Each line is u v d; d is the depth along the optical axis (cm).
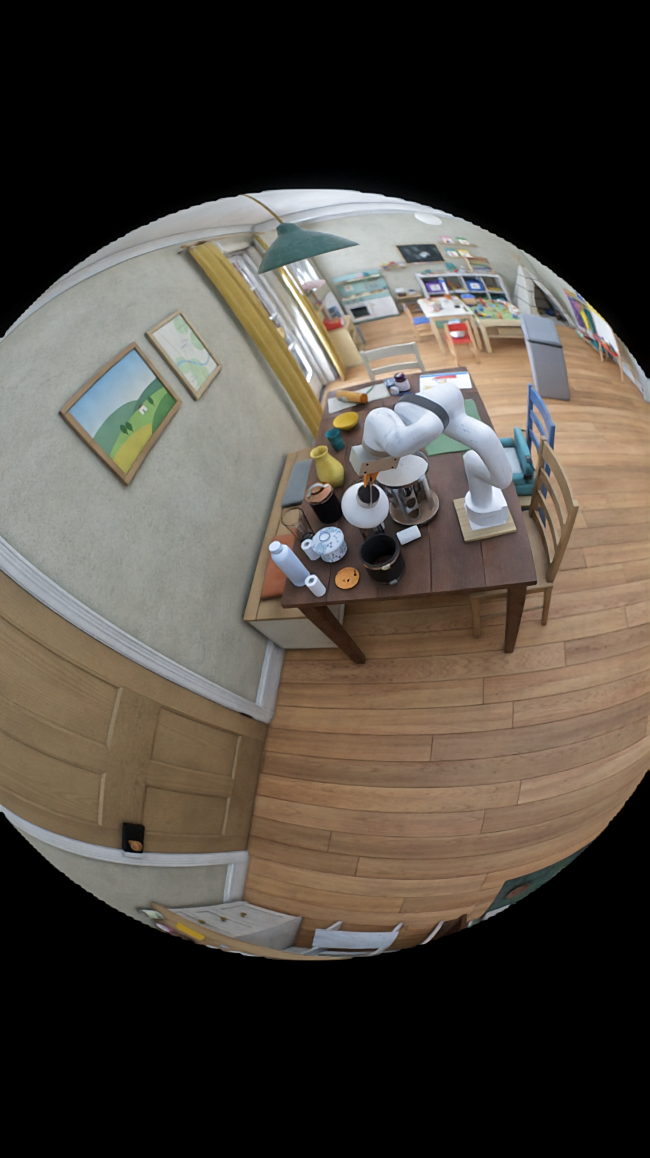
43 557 90.5
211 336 175.1
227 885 127.1
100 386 107.8
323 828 148.5
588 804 89.6
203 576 163.2
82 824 75.9
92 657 104.5
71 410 96.6
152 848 100.0
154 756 120.7
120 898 62.9
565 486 98.1
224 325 186.9
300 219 201.9
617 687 117.7
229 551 182.7
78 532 104.4
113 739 104.4
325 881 127.7
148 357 131.7
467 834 118.0
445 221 227.8
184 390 156.2
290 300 290.9
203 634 158.7
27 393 76.0
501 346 305.6
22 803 54.3
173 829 116.0
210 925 74.9
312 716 187.5
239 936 68.3
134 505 128.9
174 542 148.3
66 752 84.2
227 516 183.6
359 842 137.2
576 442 201.5
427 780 144.2
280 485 228.8
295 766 174.7
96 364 104.6
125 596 122.0
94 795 88.5
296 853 143.7
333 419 192.6
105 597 113.4
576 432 205.5
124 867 80.9
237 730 169.4
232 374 194.5
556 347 181.9
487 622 174.3
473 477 103.4
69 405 94.4
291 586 140.6
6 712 66.5
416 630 189.9
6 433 71.5
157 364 137.7
